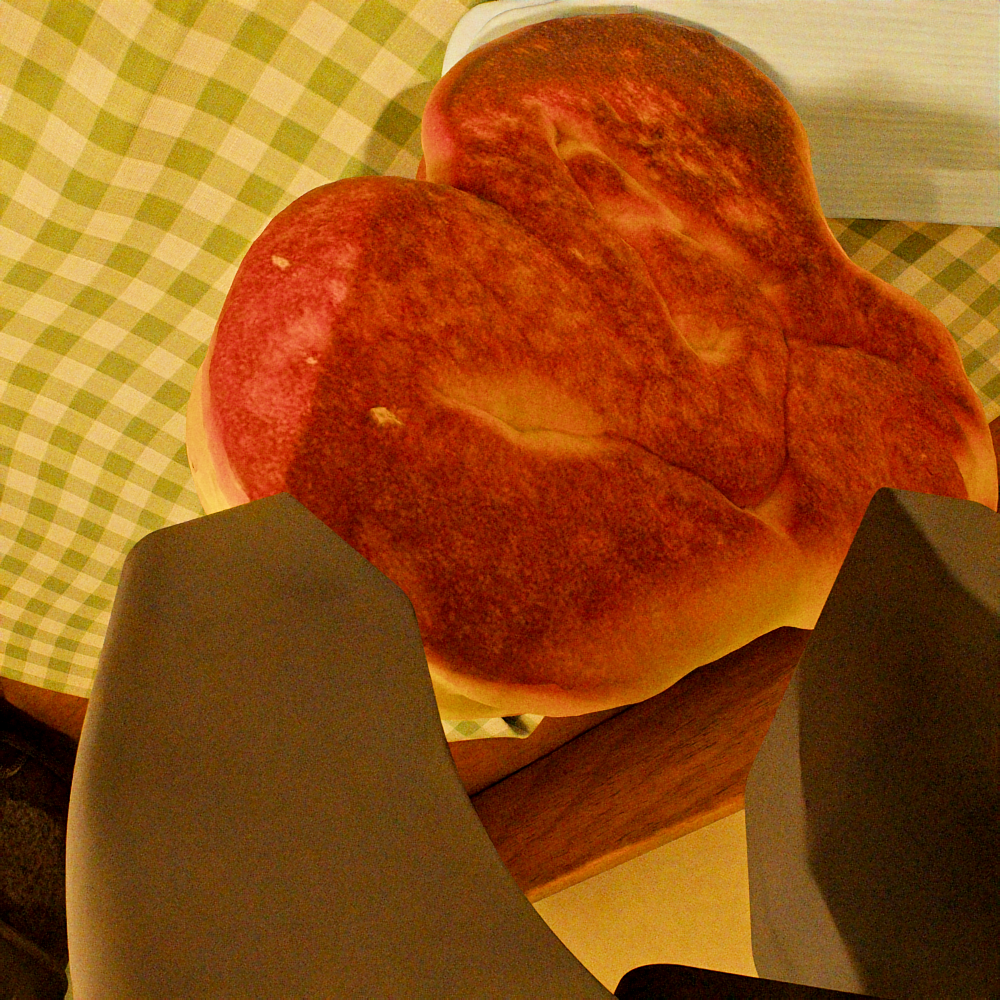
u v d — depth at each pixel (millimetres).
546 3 214
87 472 331
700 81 200
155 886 54
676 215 188
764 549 162
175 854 56
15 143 237
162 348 293
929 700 96
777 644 449
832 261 192
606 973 495
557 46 195
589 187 181
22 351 288
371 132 245
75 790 63
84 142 234
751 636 167
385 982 50
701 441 167
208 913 53
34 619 395
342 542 89
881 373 187
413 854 57
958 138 246
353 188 171
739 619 160
